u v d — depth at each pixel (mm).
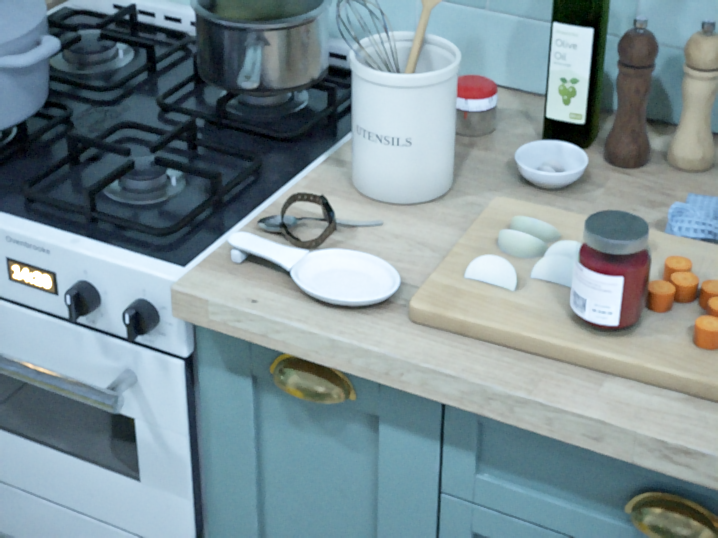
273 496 1710
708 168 1789
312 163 1819
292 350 1520
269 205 1709
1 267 1718
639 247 1407
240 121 1878
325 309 1526
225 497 1738
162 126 1900
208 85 2005
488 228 1624
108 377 1708
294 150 1845
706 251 1585
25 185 1732
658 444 1355
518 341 1459
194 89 1994
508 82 1975
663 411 1383
